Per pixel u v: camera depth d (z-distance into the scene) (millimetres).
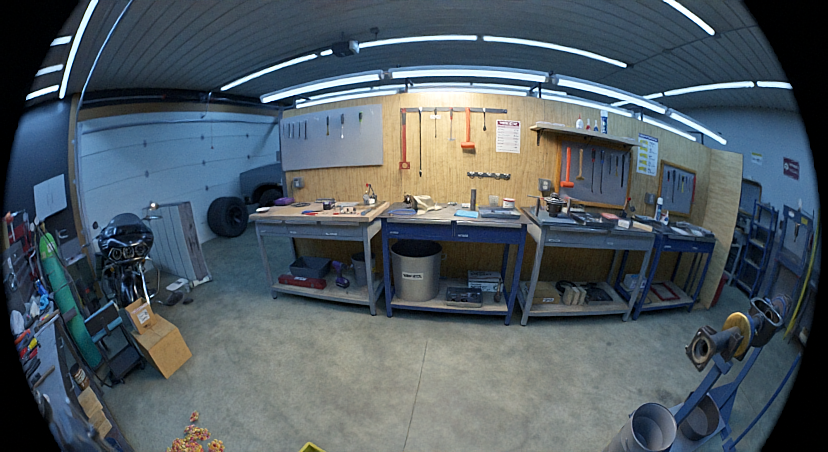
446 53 3485
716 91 1274
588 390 1151
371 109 2014
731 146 1561
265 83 4078
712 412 407
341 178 2303
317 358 1586
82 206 1252
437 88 2117
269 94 1825
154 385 940
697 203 1583
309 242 2610
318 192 2394
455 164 2081
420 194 2225
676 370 982
